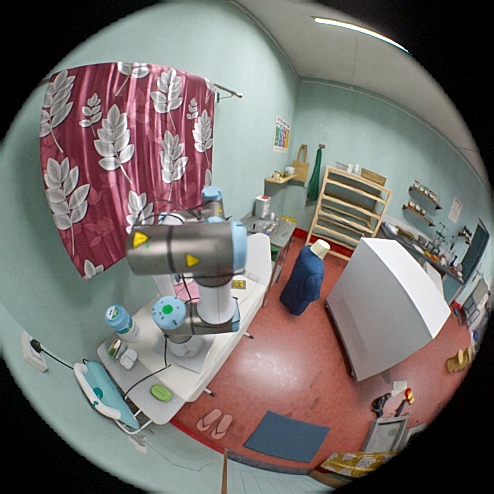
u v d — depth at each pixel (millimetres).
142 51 142
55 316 251
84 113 136
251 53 483
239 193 1137
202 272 219
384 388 650
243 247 207
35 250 180
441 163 628
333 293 1397
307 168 1995
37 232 180
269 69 715
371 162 1471
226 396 862
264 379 989
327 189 2056
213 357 434
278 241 1146
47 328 208
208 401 814
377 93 779
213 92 411
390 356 554
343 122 1386
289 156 1970
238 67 508
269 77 776
